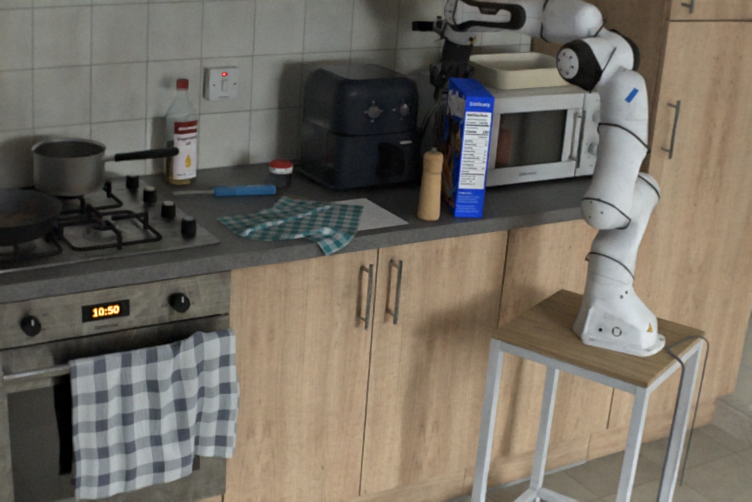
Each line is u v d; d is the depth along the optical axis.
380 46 3.396
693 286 3.605
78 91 2.956
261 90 3.239
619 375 2.650
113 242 2.631
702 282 3.623
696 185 3.457
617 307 2.765
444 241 3.008
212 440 2.738
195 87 3.129
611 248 2.744
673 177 3.391
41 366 2.493
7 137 2.894
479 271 3.106
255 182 3.146
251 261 2.672
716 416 4.001
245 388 2.830
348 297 2.905
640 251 3.419
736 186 3.560
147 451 2.630
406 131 3.119
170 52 3.056
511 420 3.364
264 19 3.170
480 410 3.283
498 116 3.160
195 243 2.665
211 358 2.635
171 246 2.636
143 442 2.618
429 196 2.937
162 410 2.607
